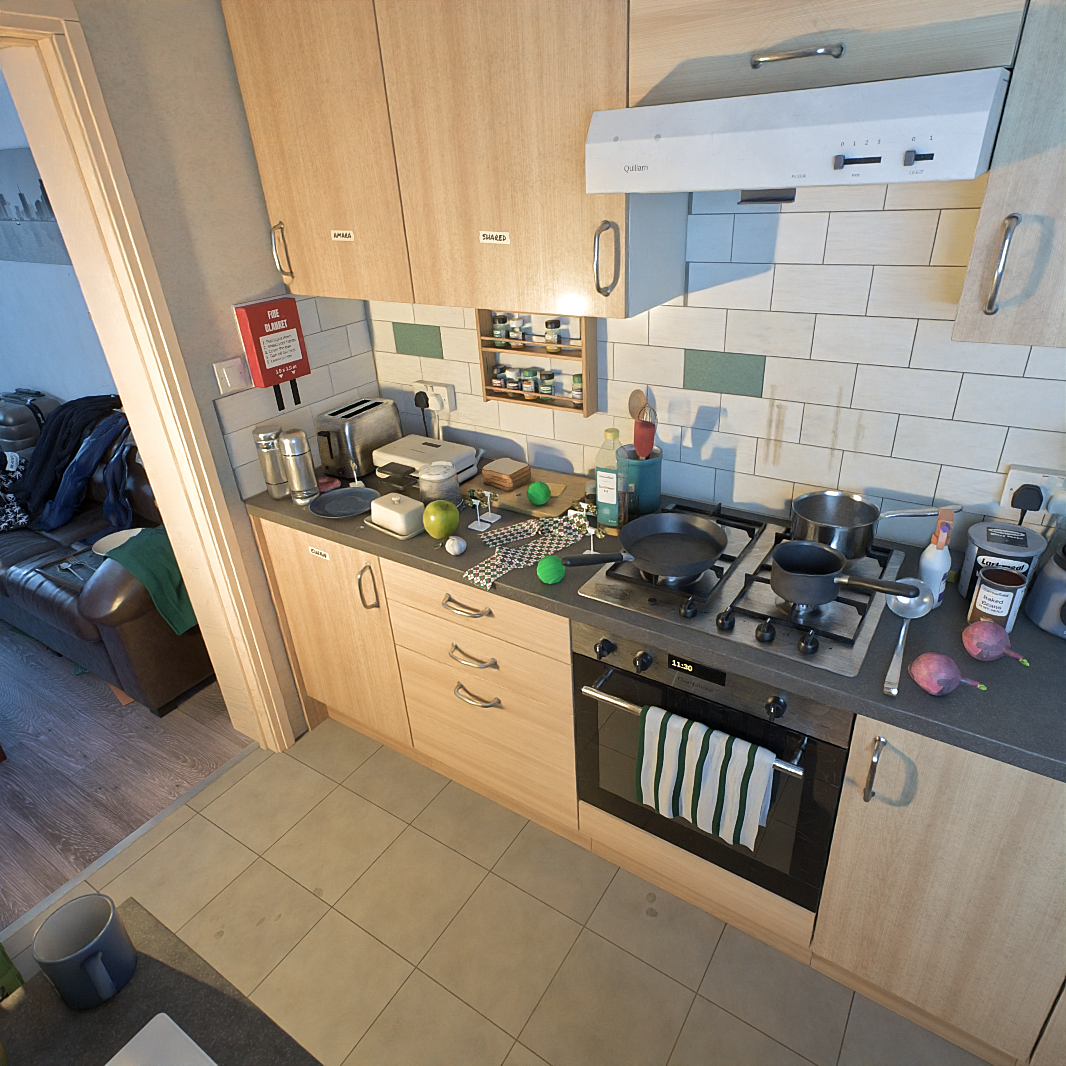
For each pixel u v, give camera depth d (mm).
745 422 1763
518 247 1563
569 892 1919
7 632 3196
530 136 1442
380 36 1536
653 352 1821
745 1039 1591
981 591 1343
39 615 2650
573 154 1408
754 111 1078
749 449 1787
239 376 1997
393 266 1784
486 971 1748
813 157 1047
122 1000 845
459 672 1903
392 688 2130
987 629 1260
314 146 1763
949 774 1227
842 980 1675
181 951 892
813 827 1445
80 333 3449
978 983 1382
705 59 1214
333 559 2011
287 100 1749
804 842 1475
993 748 1130
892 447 1602
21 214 3204
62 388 3809
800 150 1052
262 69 1752
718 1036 1598
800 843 1483
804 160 1054
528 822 2125
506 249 1582
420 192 1646
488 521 1893
